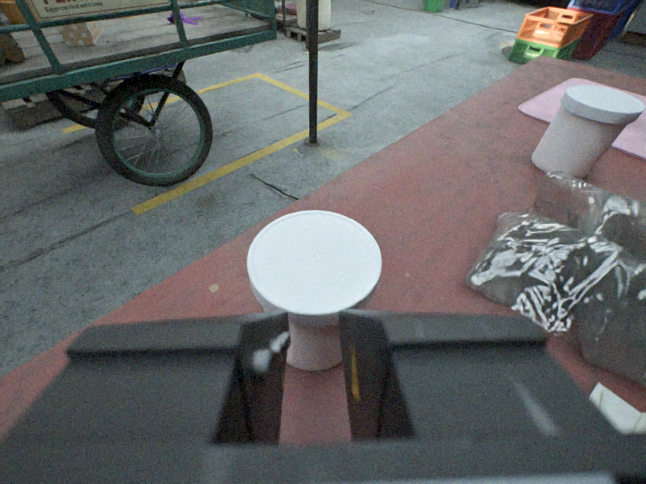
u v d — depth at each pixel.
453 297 0.250
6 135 1.805
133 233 1.296
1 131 1.835
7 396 0.191
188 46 1.185
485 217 0.318
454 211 0.323
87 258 1.198
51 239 1.260
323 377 0.204
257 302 0.241
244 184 1.549
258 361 0.057
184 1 1.668
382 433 0.054
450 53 3.150
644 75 2.856
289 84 2.462
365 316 0.067
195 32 1.260
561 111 0.347
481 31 3.806
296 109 2.154
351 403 0.096
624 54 3.303
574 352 0.221
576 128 0.334
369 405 0.064
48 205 1.400
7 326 0.997
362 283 0.155
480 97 0.532
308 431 0.182
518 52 2.958
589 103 0.319
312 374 0.205
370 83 2.526
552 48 2.760
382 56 3.019
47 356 0.208
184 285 0.250
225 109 2.122
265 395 0.071
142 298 0.241
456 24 4.020
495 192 0.348
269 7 1.345
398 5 4.765
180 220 1.358
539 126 0.463
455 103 2.301
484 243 0.292
